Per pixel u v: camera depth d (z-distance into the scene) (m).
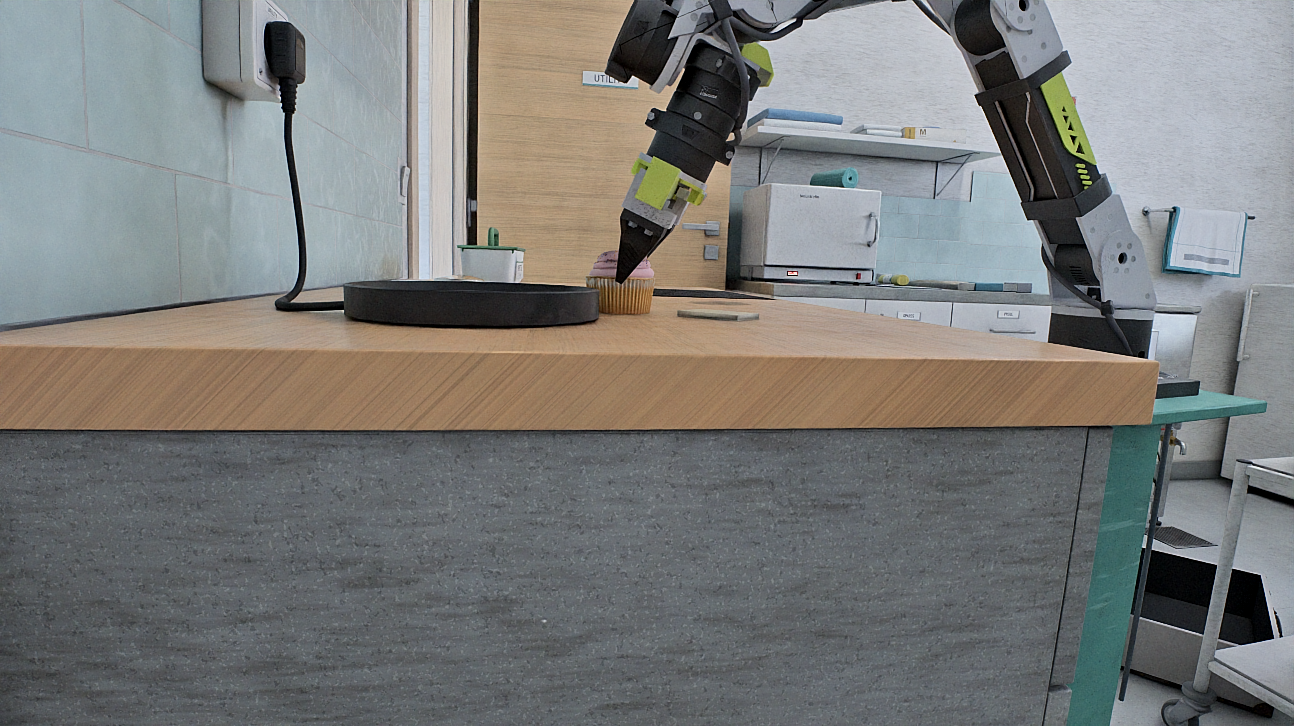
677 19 0.490
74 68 0.369
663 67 0.507
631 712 0.350
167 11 0.462
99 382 0.278
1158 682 1.544
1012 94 0.598
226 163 0.564
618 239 2.426
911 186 2.749
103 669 0.301
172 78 0.473
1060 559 0.383
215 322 0.386
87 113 0.382
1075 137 0.600
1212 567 1.879
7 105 0.320
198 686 0.310
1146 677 1.555
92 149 0.388
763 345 0.370
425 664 0.327
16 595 0.290
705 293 1.059
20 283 0.333
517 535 0.325
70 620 0.295
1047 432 0.368
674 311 0.623
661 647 0.347
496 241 1.238
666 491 0.335
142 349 0.280
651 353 0.319
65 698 0.300
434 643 0.326
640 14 0.486
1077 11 2.758
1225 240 2.924
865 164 2.702
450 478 0.315
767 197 2.259
